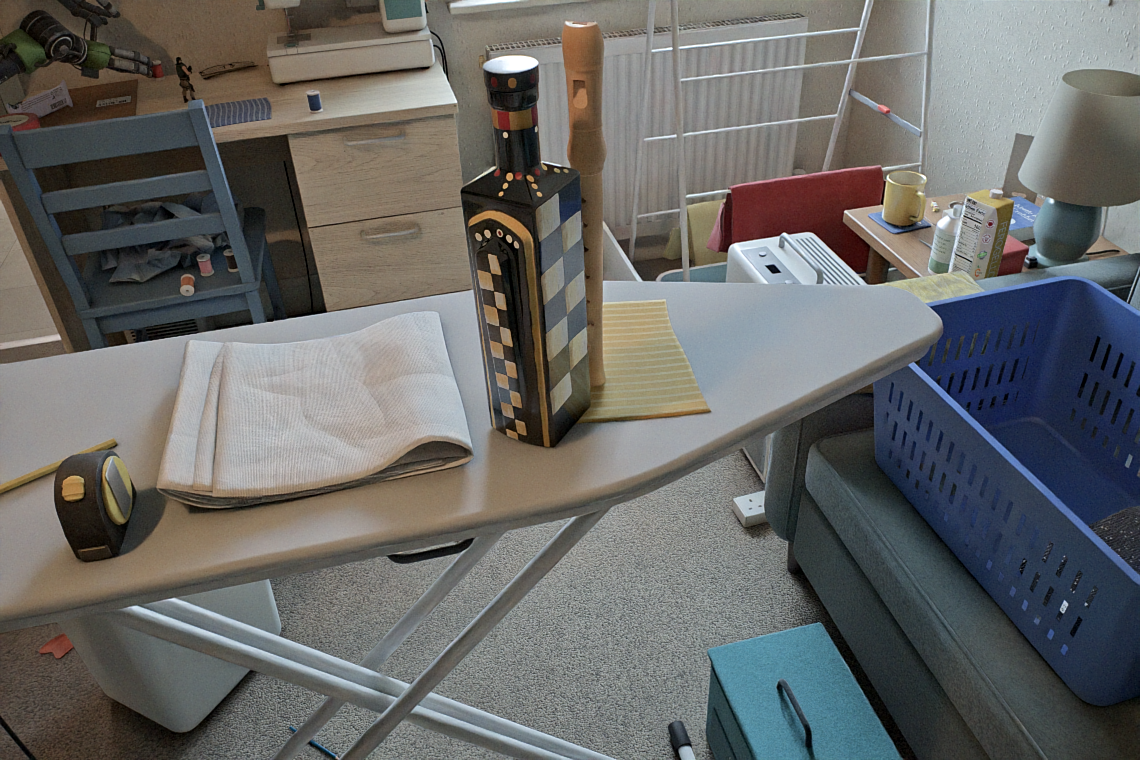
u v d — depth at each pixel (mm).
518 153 643
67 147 1668
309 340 917
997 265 1659
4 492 752
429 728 1095
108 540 675
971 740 1196
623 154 2599
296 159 2006
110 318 1943
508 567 1863
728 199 2069
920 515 1337
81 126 1655
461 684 1636
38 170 2116
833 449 1480
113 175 2339
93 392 866
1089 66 1858
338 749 1539
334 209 2092
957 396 1441
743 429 784
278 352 892
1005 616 1183
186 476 714
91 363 908
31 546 699
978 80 2203
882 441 1386
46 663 1707
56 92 2027
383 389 822
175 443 742
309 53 2122
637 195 2444
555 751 1236
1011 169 2010
